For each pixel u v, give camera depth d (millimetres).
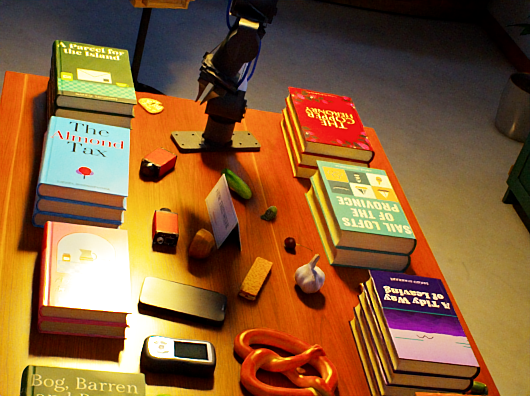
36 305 1505
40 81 2118
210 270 1698
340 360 1584
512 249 3546
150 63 4072
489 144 4274
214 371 1484
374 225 1806
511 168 3759
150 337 1471
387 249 1813
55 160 1697
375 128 4109
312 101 2170
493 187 3930
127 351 1471
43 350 1426
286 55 4524
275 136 2187
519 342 3062
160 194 1862
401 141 4068
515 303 3247
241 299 1652
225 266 1720
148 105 2144
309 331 1626
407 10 5424
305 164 2040
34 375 1222
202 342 1491
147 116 2110
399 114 4294
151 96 2194
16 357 1400
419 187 3764
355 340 1634
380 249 1811
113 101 1871
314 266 1700
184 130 2100
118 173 1715
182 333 1538
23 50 3870
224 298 1619
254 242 1807
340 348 1610
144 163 1905
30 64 3785
